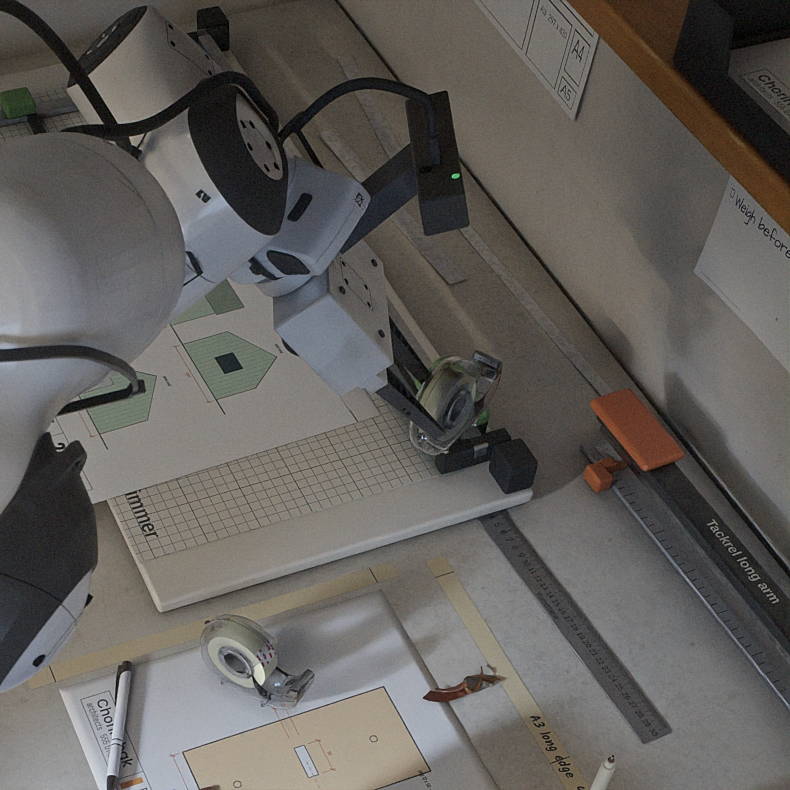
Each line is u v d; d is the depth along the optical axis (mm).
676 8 817
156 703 1139
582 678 1165
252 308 1384
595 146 1322
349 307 966
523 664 1172
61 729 1123
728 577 1176
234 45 1678
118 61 838
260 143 839
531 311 1423
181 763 1107
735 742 1133
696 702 1155
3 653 535
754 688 1164
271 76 1644
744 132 744
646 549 1247
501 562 1235
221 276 861
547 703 1150
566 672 1169
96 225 562
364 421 1300
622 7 817
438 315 1417
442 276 1451
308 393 1318
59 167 569
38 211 538
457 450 1240
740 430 1246
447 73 1544
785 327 1142
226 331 1364
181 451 1271
